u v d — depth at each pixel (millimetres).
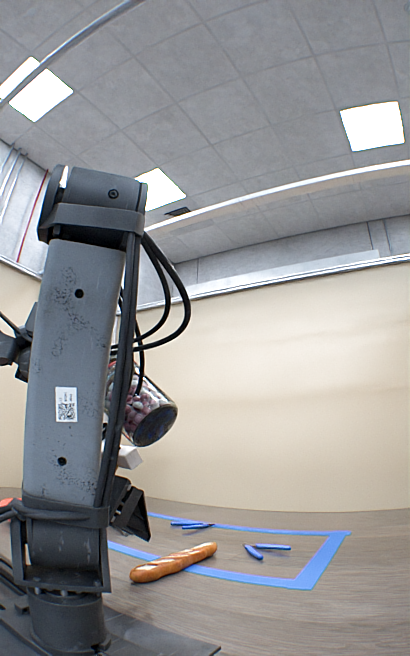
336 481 1018
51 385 234
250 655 234
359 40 1776
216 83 2369
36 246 3166
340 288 1205
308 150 3060
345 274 1209
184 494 1260
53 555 203
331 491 1015
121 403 224
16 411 1145
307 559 555
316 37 1835
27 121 2570
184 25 1813
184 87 2410
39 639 163
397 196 3533
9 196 2795
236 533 792
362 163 3127
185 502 1247
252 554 599
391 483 928
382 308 1109
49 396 233
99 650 178
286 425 1160
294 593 399
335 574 456
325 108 2527
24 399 1188
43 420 228
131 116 2698
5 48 1715
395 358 1043
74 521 209
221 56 2101
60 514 202
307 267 4103
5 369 1133
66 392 238
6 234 2840
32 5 1395
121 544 636
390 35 1648
